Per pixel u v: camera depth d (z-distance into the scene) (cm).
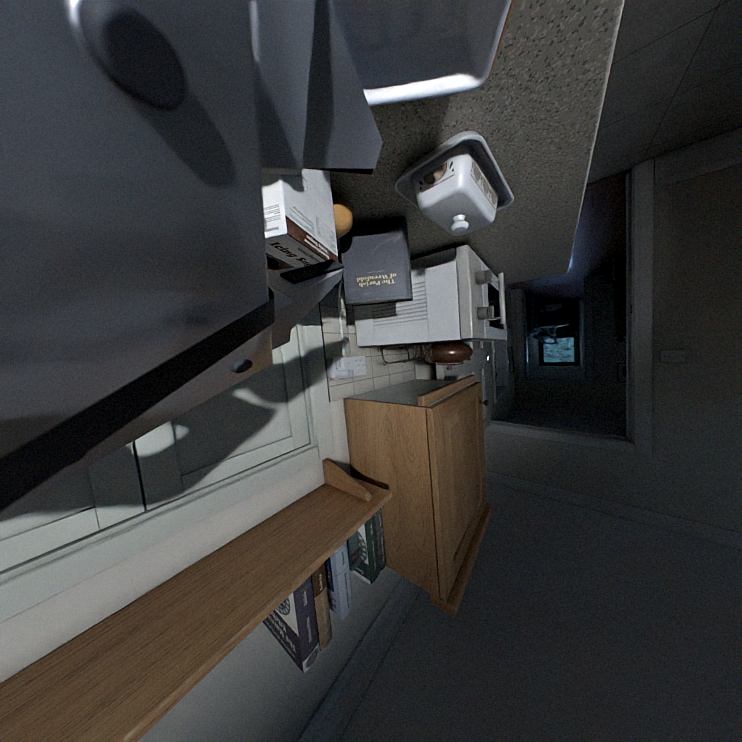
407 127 24.4
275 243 22.1
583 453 153.2
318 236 25.4
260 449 56.6
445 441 68.1
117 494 38.1
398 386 97.6
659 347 128.4
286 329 8.9
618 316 266.3
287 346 63.0
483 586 104.5
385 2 14.4
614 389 339.8
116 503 38.0
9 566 30.5
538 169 31.2
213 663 31.0
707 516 125.5
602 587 101.5
